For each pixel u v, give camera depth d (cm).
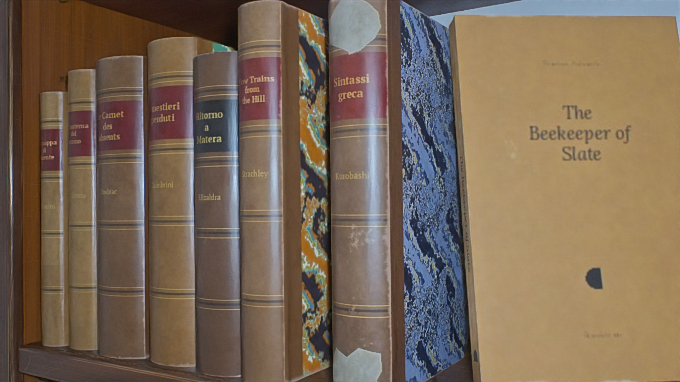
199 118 39.8
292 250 37.6
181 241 41.3
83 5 53.7
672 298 36.5
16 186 48.3
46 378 50.1
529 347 35.3
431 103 38.7
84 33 53.7
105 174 44.2
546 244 36.7
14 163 48.2
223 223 38.8
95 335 46.2
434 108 39.0
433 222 38.6
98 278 45.1
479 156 37.6
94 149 46.4
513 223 36.8
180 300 41.2
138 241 43.5
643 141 38.5
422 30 37.7
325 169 40.7
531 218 37.0
